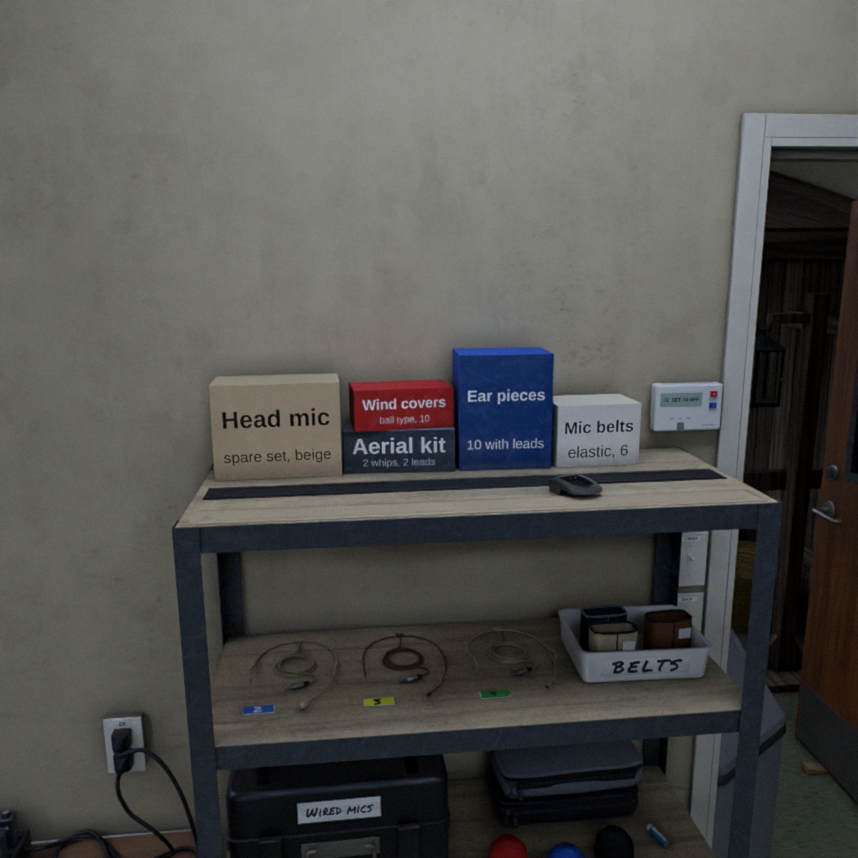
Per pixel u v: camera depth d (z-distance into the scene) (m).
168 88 1.243
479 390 1.274
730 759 1.854
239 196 1.289
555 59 1.296
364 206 1.314
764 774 2.003
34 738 1.455
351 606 1.467
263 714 1.186
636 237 1.375
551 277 1.374
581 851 1.365
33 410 1.327
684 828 1.418
